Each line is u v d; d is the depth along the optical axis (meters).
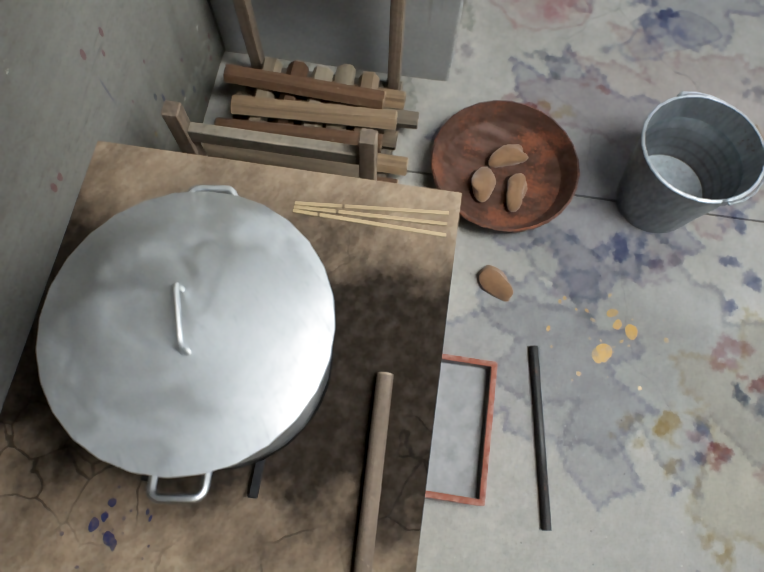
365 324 1.099
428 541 1.414
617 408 1.523
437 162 1.680
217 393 0.781
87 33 1.130
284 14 1.675
